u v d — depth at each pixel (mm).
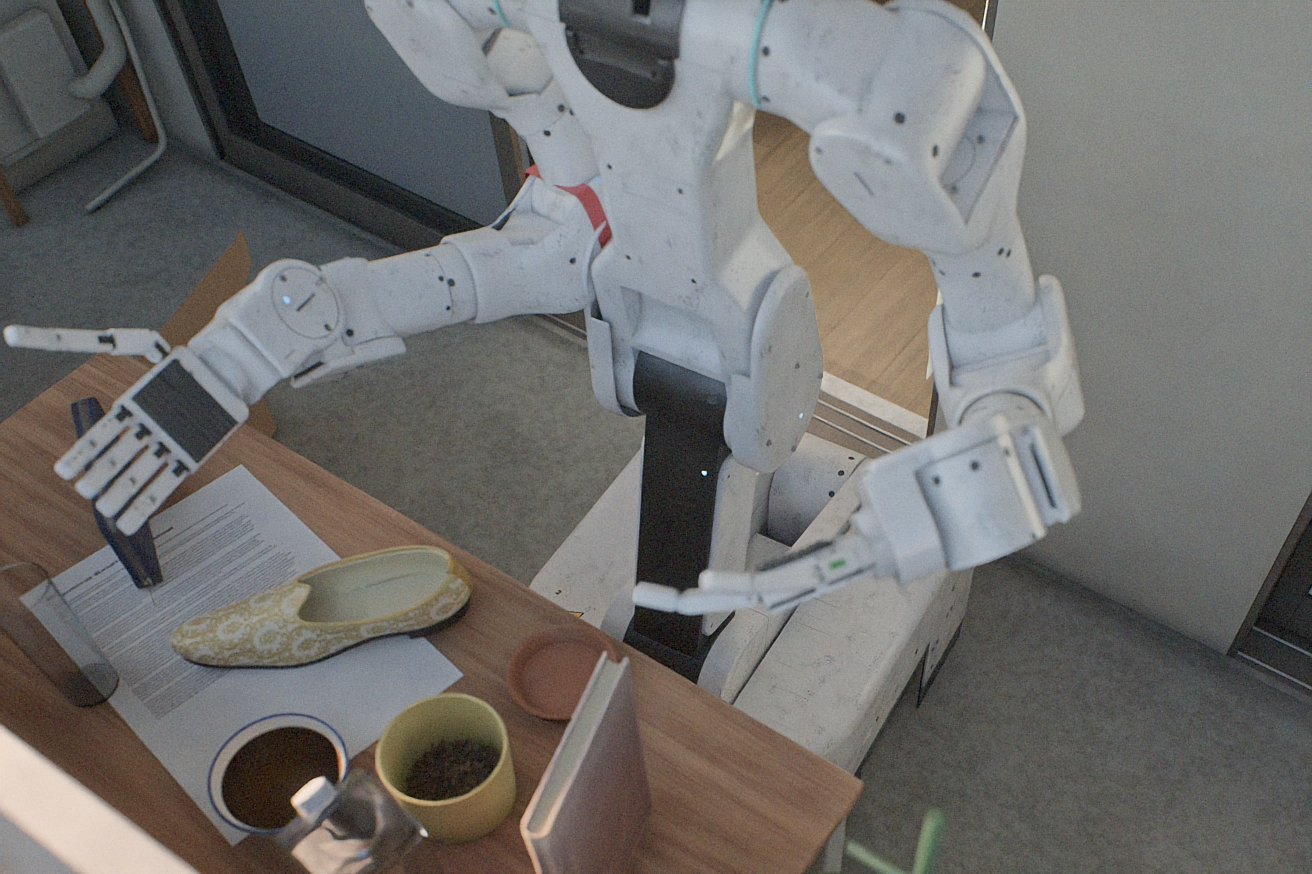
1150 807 2017
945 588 1848
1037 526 902
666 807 1161
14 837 753
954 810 2013
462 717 1152
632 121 1081
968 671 2162
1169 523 2041
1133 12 1500
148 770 1181
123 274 2733
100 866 743
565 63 1064
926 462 884
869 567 888
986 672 2161
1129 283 1767
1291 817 2008
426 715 1139
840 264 2758
